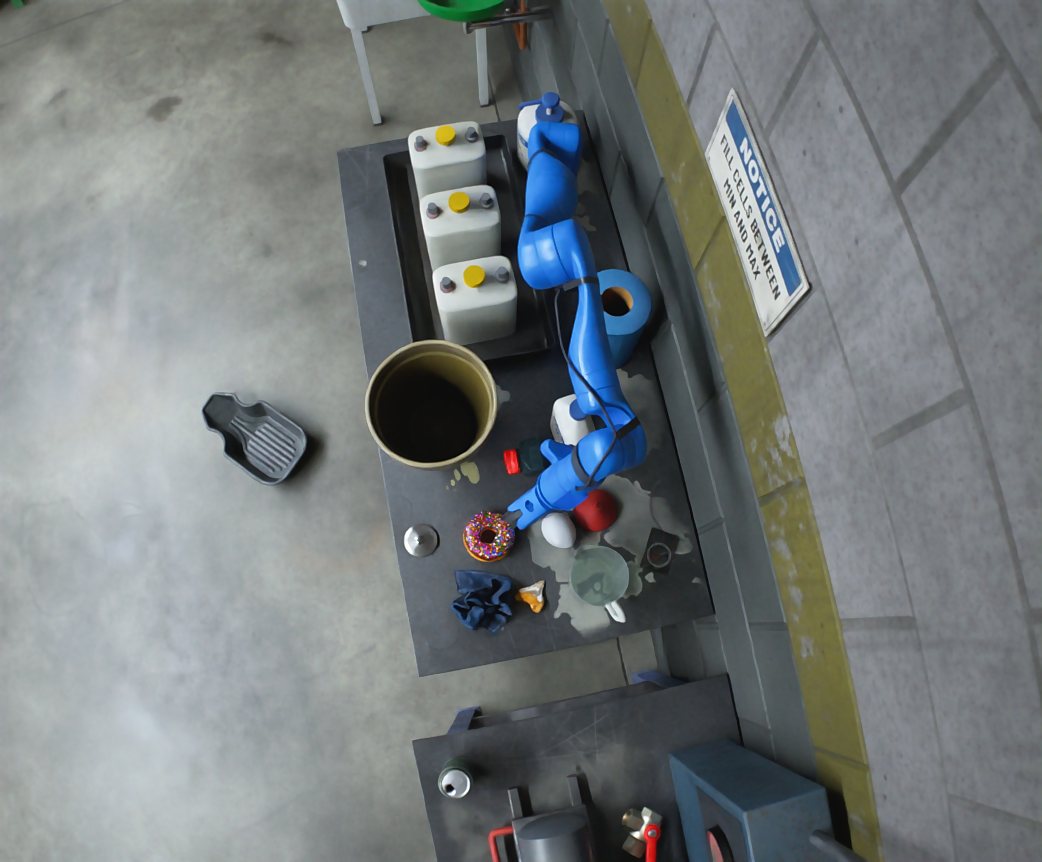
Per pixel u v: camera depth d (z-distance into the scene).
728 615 1.437
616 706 1.485
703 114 1.053
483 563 1.549
